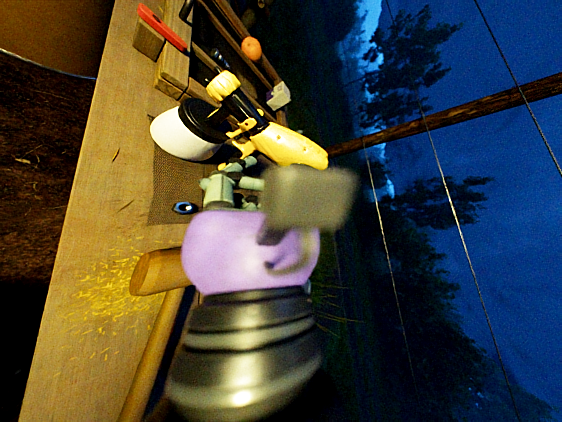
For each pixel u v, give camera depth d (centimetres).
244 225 7.2
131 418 16.6
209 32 36.7
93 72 68.0
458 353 578.4
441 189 961.9
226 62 37.8
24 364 47.3
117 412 17.5
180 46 26.0
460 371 601.7
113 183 20.5
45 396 14.3
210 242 6.8
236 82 17.5
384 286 862.1
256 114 20.8
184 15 27.7
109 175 20.3
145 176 23.6
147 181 23.7
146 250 22.2
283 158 25.4
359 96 4836.8
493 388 1859.4
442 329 636.3
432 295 682.3
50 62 58.7
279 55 268.4
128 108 23.3
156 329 19.2
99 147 20.0
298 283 7.0
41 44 52.6
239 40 47.1
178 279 19.1
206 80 17.7
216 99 18.3
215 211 7.8
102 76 21.4
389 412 617.3
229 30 43.6
